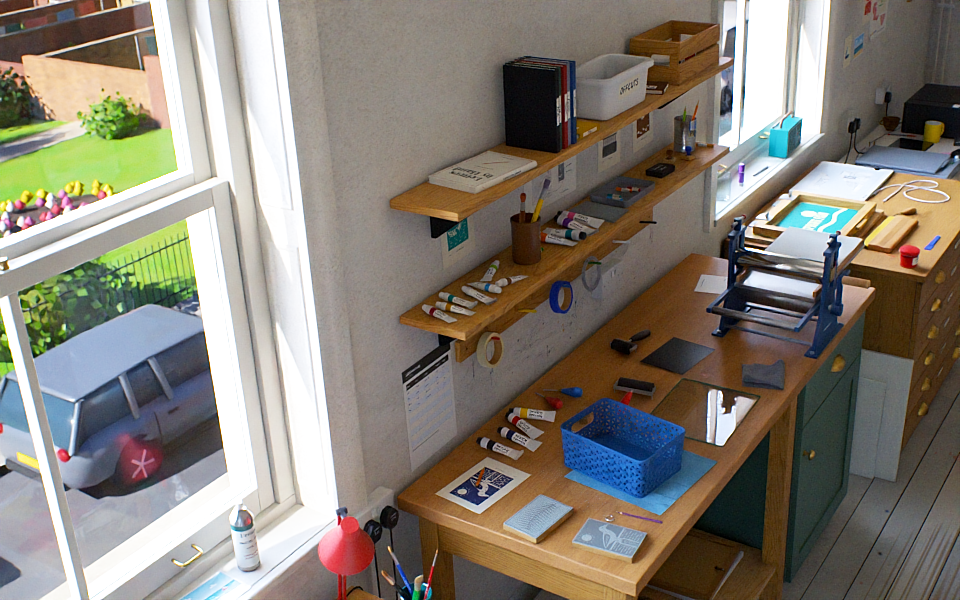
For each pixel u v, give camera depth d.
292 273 2.526
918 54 6.637
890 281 4.213
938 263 4.264
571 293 3.439
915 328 4.229
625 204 3.404
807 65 5.242
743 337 3.629
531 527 2.751
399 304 2.816
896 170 5.316
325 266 2.518
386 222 2.707
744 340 3.610
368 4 2.498
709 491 2.881
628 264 3.883
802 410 3.537
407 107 2.687
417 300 2.877
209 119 2.408
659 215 4.018
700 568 3.687
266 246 2.535
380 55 2.567
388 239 2.726
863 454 4.448
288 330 2.607
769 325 3.408
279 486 2.765
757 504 3.762
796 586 3.909
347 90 2.496
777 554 3.705
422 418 3.001
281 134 2.378
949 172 5.246
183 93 2.356
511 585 3.624
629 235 3.797
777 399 3.273
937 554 4.027
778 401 3.262
